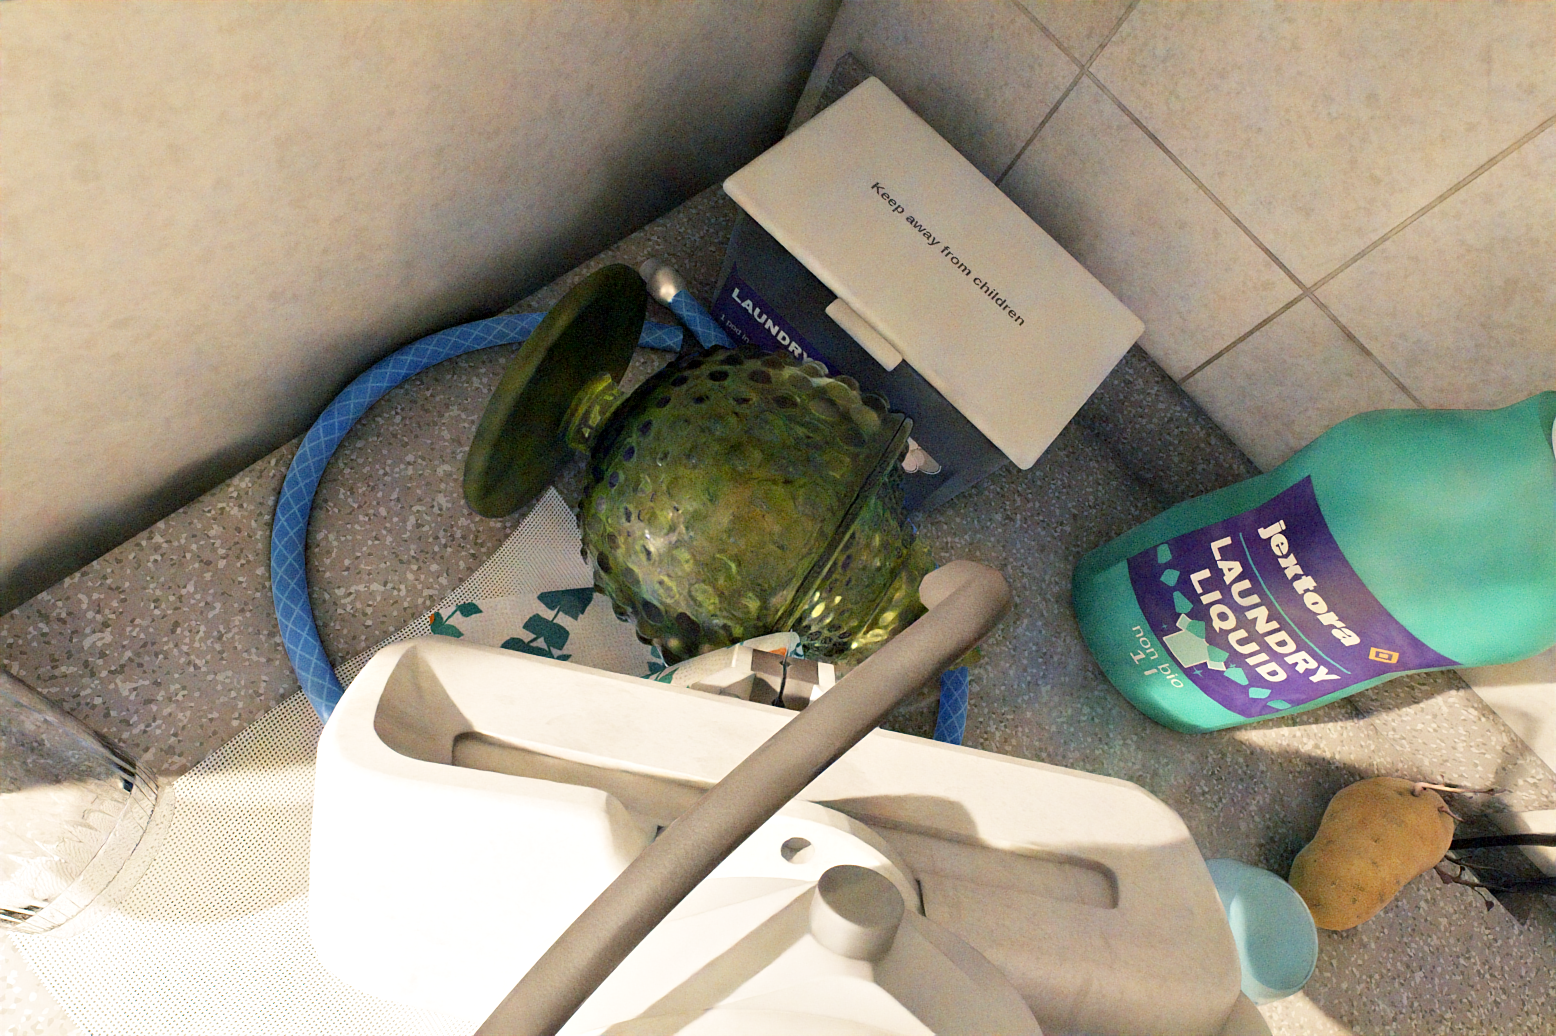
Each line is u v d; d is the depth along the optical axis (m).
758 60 0.513
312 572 0.415
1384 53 0.361
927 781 0.218
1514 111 0.344
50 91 0.243
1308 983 0.480
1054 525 0.535
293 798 0.381
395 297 0.440
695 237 0.536
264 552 0.412
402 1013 0.366
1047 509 0.538
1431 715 0.516
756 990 0.112
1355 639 0.379
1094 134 0.464
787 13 0.494
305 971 0.363
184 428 0.400
